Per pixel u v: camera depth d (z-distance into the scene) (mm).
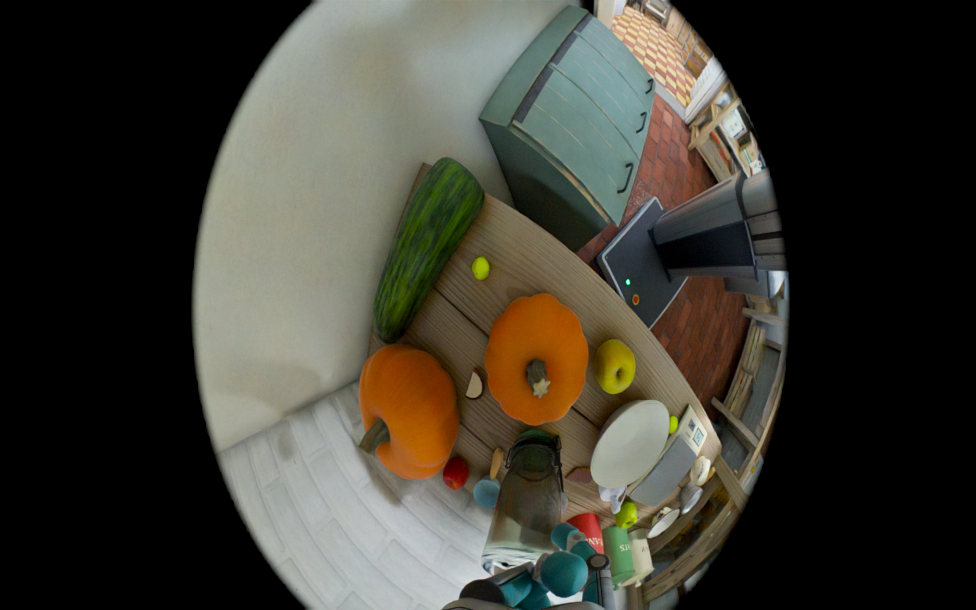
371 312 396
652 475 194
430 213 213
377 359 249
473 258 303
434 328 342
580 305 257
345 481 207
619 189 386
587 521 254
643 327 223
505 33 211
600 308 247
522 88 319
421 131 269
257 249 76
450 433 256
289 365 181
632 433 229
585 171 377
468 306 315
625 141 339
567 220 658
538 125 345
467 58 217
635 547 172
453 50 182
